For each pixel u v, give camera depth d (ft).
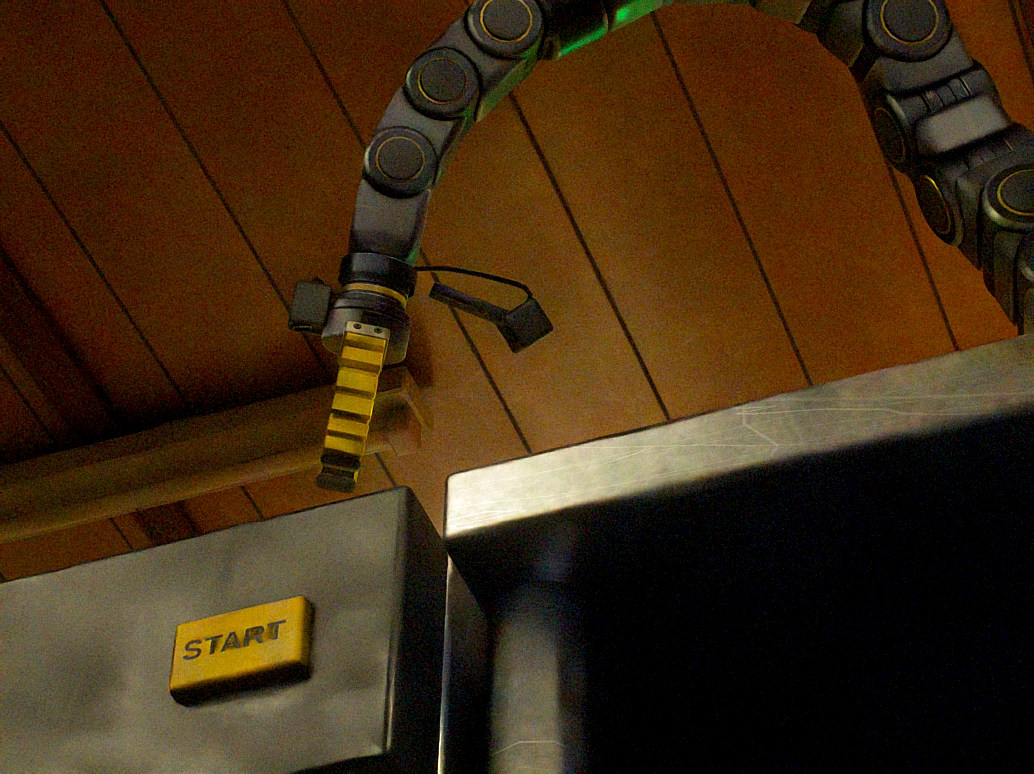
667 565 2.798
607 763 3.030
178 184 11.103
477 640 2.935
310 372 11.858
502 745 2.689
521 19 5.621
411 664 2.718
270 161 11.020
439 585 2.857
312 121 10.875
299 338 11.714
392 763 2.619
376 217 5.501
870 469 2.699
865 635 2.878
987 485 2.716
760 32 10.578
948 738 3.001
